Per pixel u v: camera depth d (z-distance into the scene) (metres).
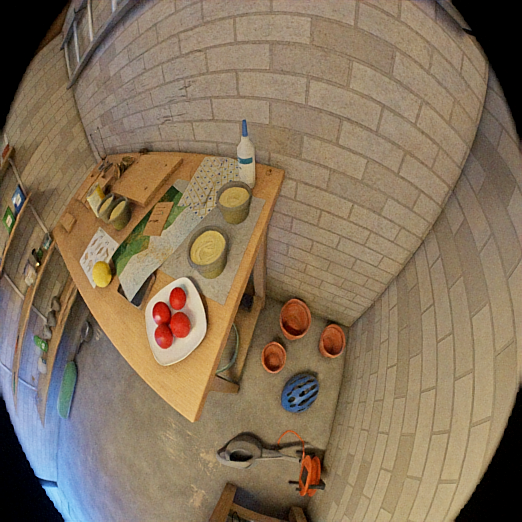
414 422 0.285
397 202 0.467
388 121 0.329
